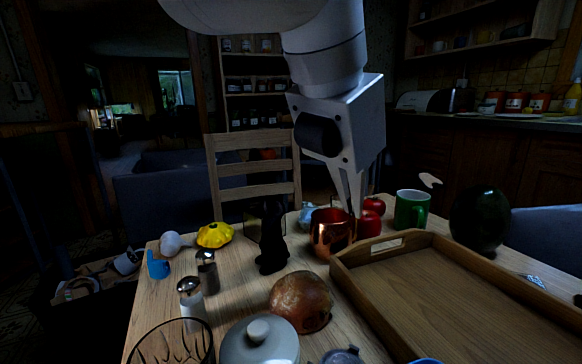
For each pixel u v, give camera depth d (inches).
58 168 79.55
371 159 11.45
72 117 199.81
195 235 26.52
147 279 20.23
